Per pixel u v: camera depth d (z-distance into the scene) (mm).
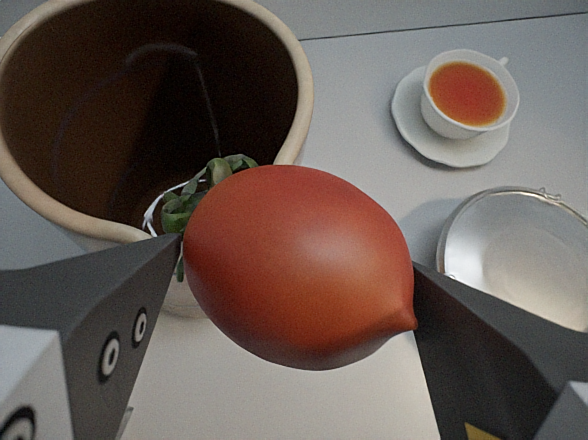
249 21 199
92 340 56
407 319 85
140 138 302
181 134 324
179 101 283
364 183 421
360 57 484
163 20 212
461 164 419
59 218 147
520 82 496
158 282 89
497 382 64
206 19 210
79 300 56
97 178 275
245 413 330
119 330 67
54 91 206
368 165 429
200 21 212
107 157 281
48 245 363
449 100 408
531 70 505
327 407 338
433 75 418
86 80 222
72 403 52
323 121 444
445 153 433
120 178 312
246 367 343
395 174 429
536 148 461
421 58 494
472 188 432
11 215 369
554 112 484
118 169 303
